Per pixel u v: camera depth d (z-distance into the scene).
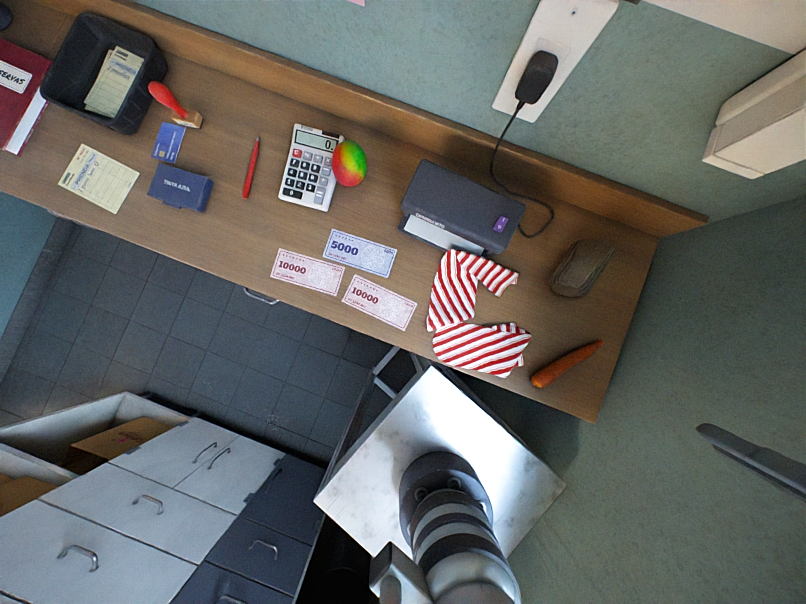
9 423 1.263
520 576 0.425
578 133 0.296
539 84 0.238
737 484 0.237
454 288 0.390
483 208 0.308
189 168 0.402
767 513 0.216
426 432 0.386
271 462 1.076
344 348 1.284
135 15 0.361
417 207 0.311
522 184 0.397
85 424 1.045
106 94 0.402
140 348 1.282
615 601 0.291
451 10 0.229
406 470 0.378
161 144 0.403
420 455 0.384
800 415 0.218
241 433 1.248
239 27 0.331
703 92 0.218
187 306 1.292
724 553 0.230
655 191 0.333
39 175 0.401
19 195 0.400
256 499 0.884
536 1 0.203
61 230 1.273
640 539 0.291
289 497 0.942
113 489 0.742
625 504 0.318
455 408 0.388
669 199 0.337
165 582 0.592
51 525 0.613
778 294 0.259
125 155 0.403
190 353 1.280
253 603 0.615
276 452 1.146
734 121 0.202
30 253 1.203
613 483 0.341
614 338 0.389
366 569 0.885
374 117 0.378
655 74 0.219
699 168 0.282
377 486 0.382
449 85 0.299
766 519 0.215
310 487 1.025
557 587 0.360
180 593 0.583
